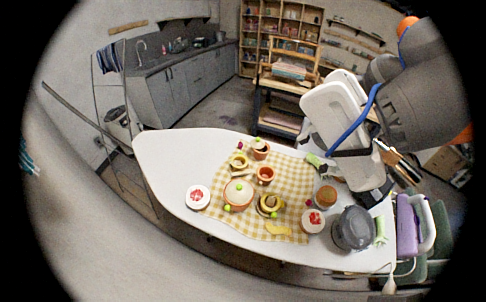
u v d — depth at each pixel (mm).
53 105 560
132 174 1380
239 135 564
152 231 571
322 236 324
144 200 1202
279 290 425
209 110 2224
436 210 602
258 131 1929
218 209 371
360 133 160
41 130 173
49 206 59
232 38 2768
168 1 1230
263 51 2801
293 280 839
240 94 2618
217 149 512
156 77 1283
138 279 97
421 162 1531
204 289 181
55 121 625
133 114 1646
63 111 690
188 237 1037
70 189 153
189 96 1958
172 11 1404
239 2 2075
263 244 316
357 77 511
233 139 548
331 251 295
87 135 1049
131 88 1336
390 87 114
